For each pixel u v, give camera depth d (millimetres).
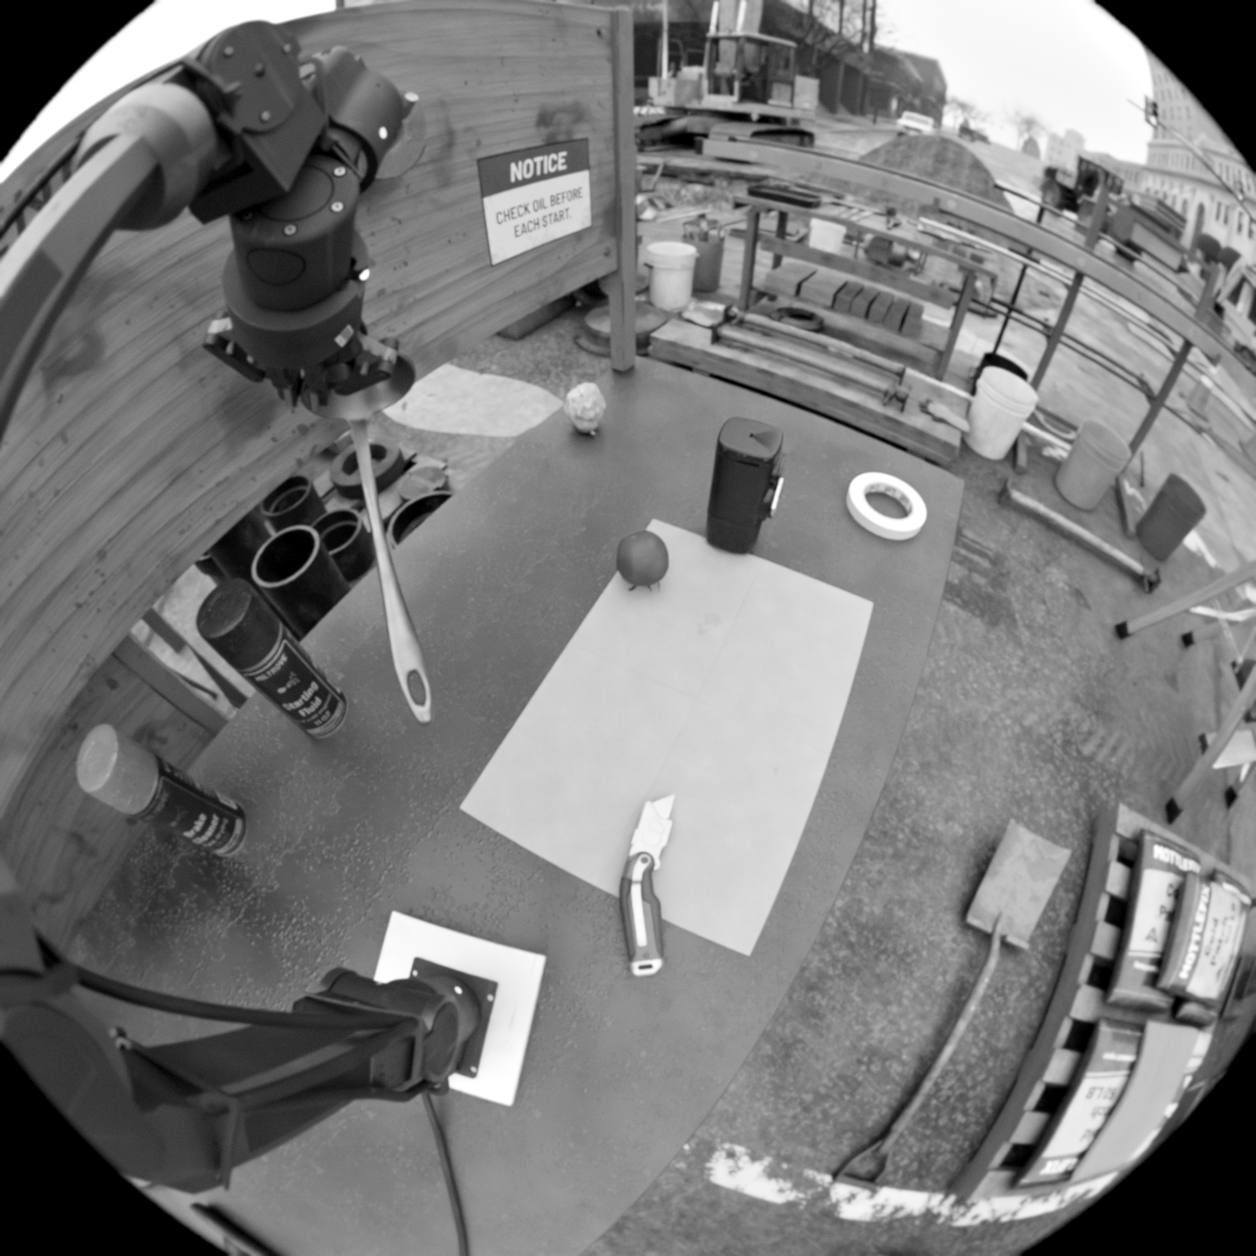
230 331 229
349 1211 201
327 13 192
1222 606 1603
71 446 243
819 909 406
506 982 364
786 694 536
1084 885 1034
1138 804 1143
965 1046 837
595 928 405
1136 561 1778
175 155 69
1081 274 1578
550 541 667
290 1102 105
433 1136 278
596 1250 566
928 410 1986
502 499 716
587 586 624
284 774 481
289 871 419
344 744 505
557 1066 329
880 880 1144
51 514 244
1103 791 1196
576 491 722
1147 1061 473
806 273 2692
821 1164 701
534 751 504
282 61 84
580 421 770
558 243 618
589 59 446
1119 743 1283
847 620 589
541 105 449
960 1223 433
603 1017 357
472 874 432
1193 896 690
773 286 2676
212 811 390
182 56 51
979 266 1832
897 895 1115
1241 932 524
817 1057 889
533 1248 204
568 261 655
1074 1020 790
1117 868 941
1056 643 1537
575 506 704
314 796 469
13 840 321
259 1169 206
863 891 1132
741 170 7212
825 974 1016
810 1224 578
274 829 444
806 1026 941
